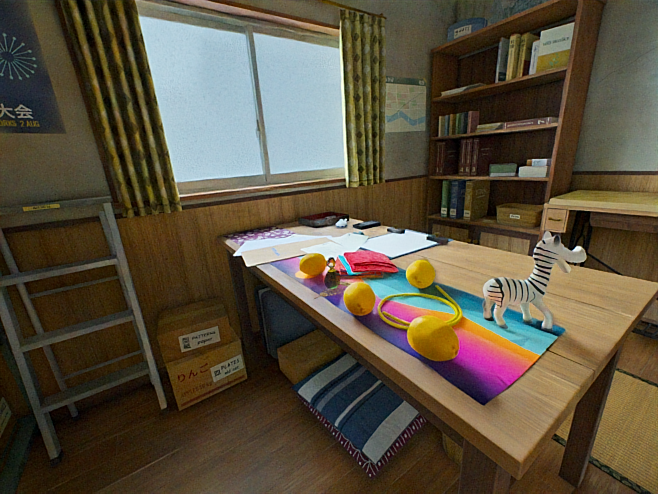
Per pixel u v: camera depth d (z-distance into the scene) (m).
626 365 1.422
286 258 1.091
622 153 1.623
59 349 1.277
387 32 1.879
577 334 0.553
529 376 0.460
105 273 1.310
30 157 1.099
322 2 1.550
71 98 1.126
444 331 0.480
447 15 2.143
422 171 2.367
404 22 1.938
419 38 2.041
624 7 1.499
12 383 1.213
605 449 1.037
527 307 0.585
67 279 1.239
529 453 0.346
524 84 1.817
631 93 1.545
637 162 1.583
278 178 1.765
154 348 1.499
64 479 1.064
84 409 1.378
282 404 1.330
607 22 1.560
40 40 1.049
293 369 1.398
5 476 0.988
